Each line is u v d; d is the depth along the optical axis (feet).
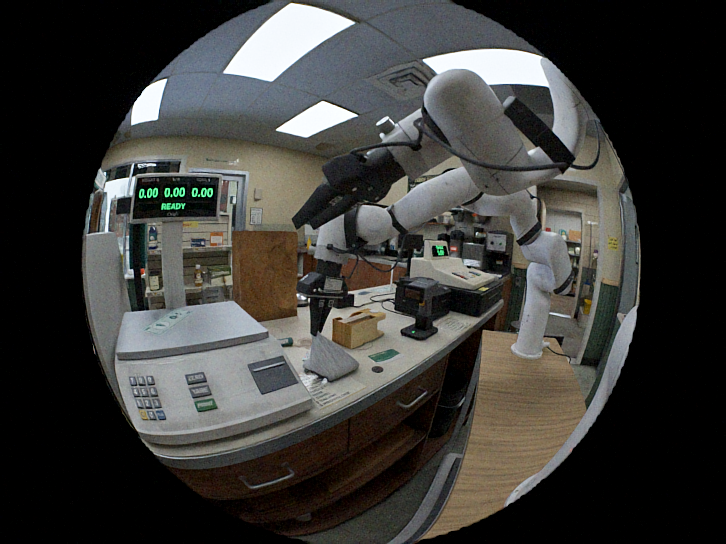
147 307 8.786
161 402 0.744
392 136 0.884
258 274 2.523
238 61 4.260
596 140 4.451
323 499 1.599
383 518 2.115
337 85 6.552
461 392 3.661
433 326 2.668
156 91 3.551
